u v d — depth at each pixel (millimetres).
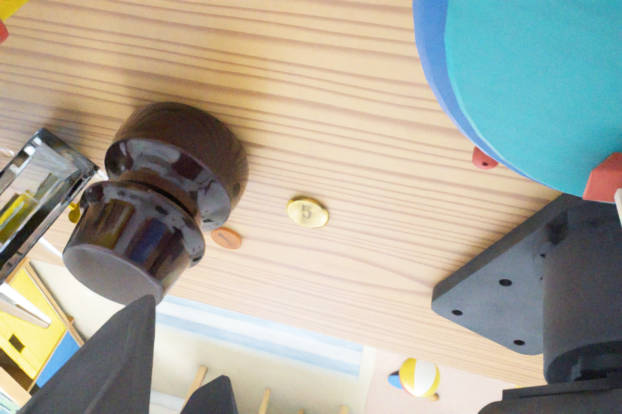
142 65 234
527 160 127
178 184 227
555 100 113
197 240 223
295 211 277
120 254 200
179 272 222
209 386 162
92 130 277
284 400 2766
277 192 273
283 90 222
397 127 220
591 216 202
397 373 2132
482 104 119
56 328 2599
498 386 2001
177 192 226
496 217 242
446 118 210
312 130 234
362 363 2188
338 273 313
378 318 338
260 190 275
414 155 229
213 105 240
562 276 203
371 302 326
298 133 238
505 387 1991
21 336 2356
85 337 2903
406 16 183
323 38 198
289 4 192
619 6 96
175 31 215
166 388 3175
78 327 2816
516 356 326
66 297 2553
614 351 176
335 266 308
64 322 2671
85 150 292
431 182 238
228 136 240
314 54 205
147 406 111
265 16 198
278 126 238
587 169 124
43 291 2442
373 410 2518
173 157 225
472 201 239
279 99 226
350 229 279
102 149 287
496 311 279
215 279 360
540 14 101
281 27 200
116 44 229
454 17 106
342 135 232
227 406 153
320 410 2728
